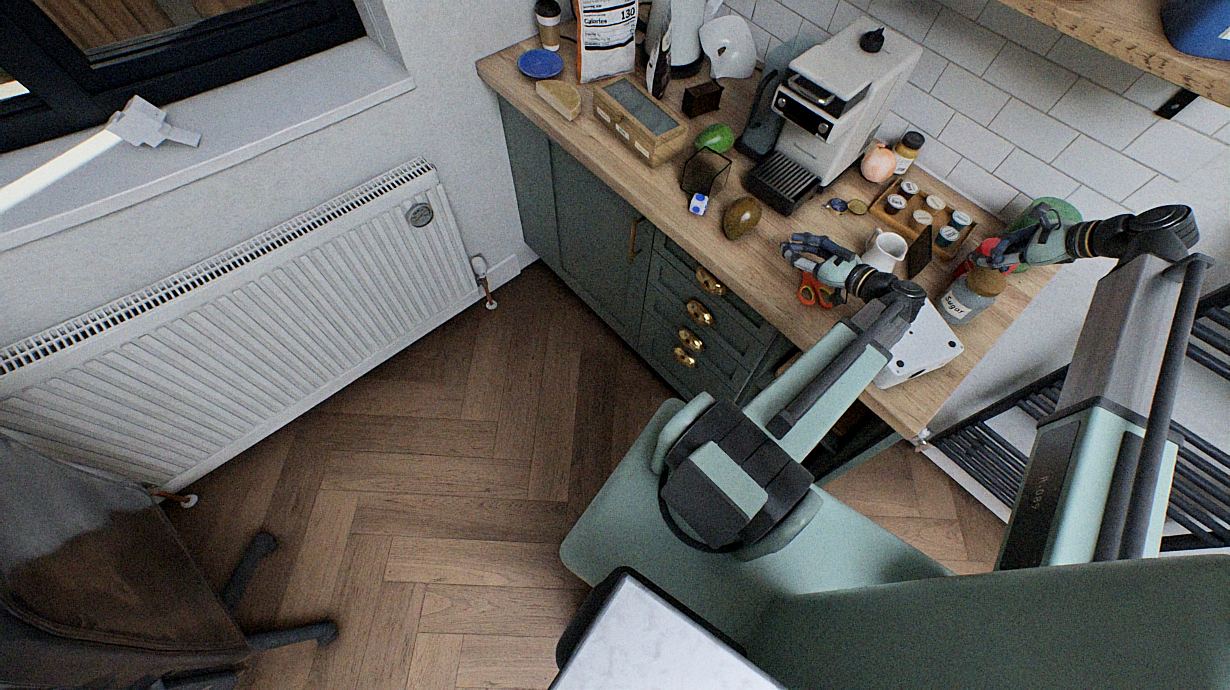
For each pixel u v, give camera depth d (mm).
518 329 2026
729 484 492
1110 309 672
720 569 632
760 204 1178
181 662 888
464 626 1547
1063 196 1097
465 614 1561
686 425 539
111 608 791
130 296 1133
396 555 1622
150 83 1088
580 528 644
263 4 1156
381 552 1623
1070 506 519
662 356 1725
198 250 1197
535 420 1861
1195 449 1232
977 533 1789
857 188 1226
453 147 1485
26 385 1068
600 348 2014
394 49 1218
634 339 1795
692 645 356
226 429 1496
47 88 1007
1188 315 595
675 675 347
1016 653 237
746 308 1199
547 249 1898
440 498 1712
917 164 1278
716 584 624
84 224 1029
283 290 1312
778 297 1062
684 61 1334
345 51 1254
